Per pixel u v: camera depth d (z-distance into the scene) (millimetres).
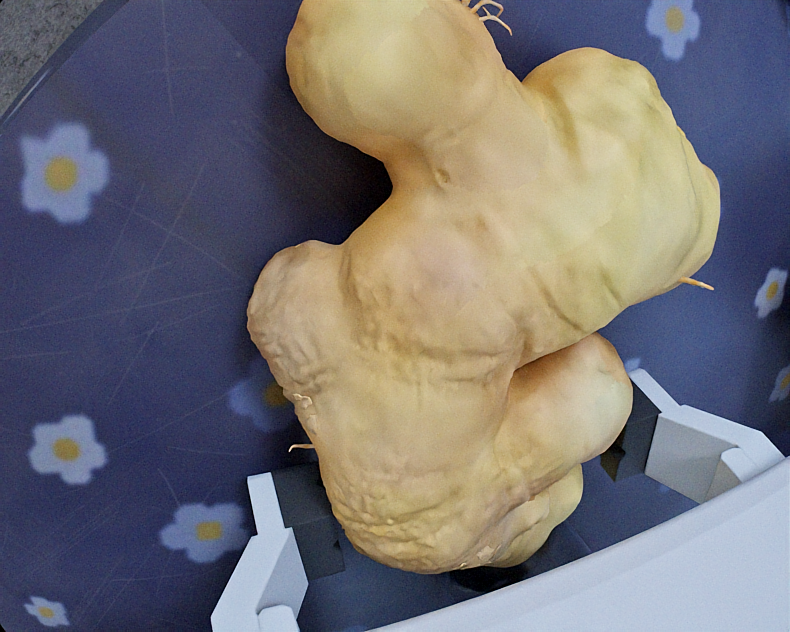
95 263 100
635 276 99
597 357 120
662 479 138
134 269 104
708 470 128
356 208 114
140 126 93
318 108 85
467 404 97
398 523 105
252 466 132
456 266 88
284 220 110
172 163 98
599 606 85
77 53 85
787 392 207
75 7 660
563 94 96
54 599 129
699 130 135
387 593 169
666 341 163
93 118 90
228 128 99
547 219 91
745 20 125
